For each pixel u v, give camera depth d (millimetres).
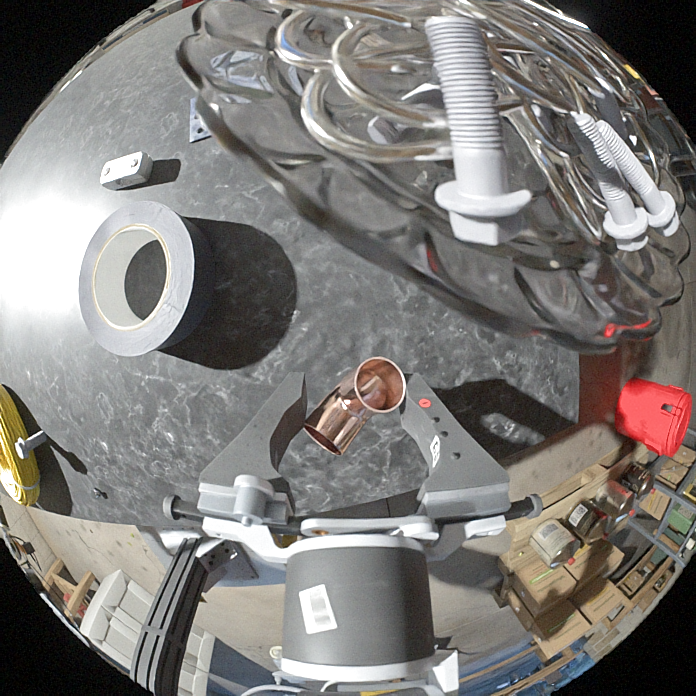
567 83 65
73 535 985
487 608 1341
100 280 188
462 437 143
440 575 1217
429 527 95
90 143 192
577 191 105
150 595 1068
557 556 867
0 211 161
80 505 246
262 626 1174
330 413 177
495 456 289
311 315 251
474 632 1393
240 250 237
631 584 1353
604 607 633
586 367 1146
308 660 55
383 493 280
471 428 280
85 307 181
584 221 81
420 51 65
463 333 267
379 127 87
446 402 273
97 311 183
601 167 73
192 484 259
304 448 265
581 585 856
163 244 184
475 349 270
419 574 85
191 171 221
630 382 1174
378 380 196
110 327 187
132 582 1035
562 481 1225
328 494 274
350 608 69
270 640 1203
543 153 80
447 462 132
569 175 107
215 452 257
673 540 1281
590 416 1190
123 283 225
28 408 222
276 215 236
